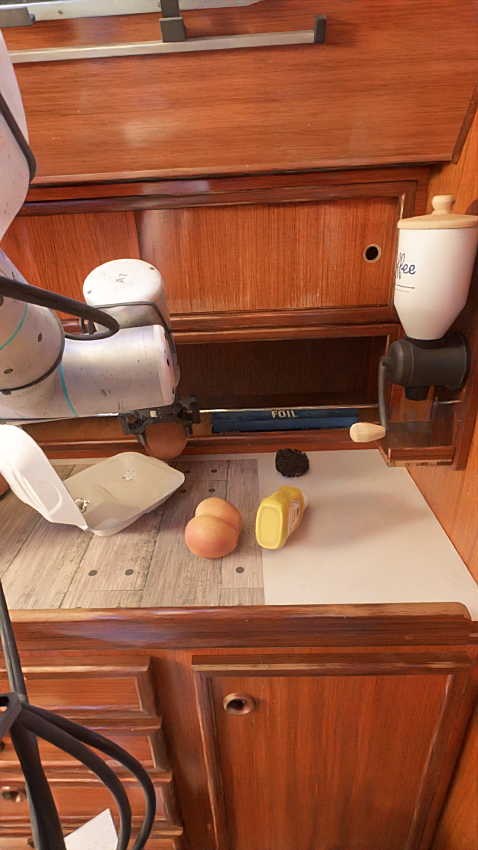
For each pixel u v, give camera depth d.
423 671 0.559
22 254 0.785
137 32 0.502
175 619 0.528
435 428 0.682
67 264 0.791
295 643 0.541
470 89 0.551
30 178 0.211
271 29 0.500
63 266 0.793
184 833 0.781
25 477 0.580
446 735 0.618
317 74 0.536
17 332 0.354
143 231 0.774
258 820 0.749
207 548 0.621
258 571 0.635
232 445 0.914
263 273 0.801
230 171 0.630
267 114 0.572
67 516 0.628
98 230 0.765
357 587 0.601
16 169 0.189
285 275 0.802
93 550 0.691
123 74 0.535
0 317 0.328
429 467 0.747
